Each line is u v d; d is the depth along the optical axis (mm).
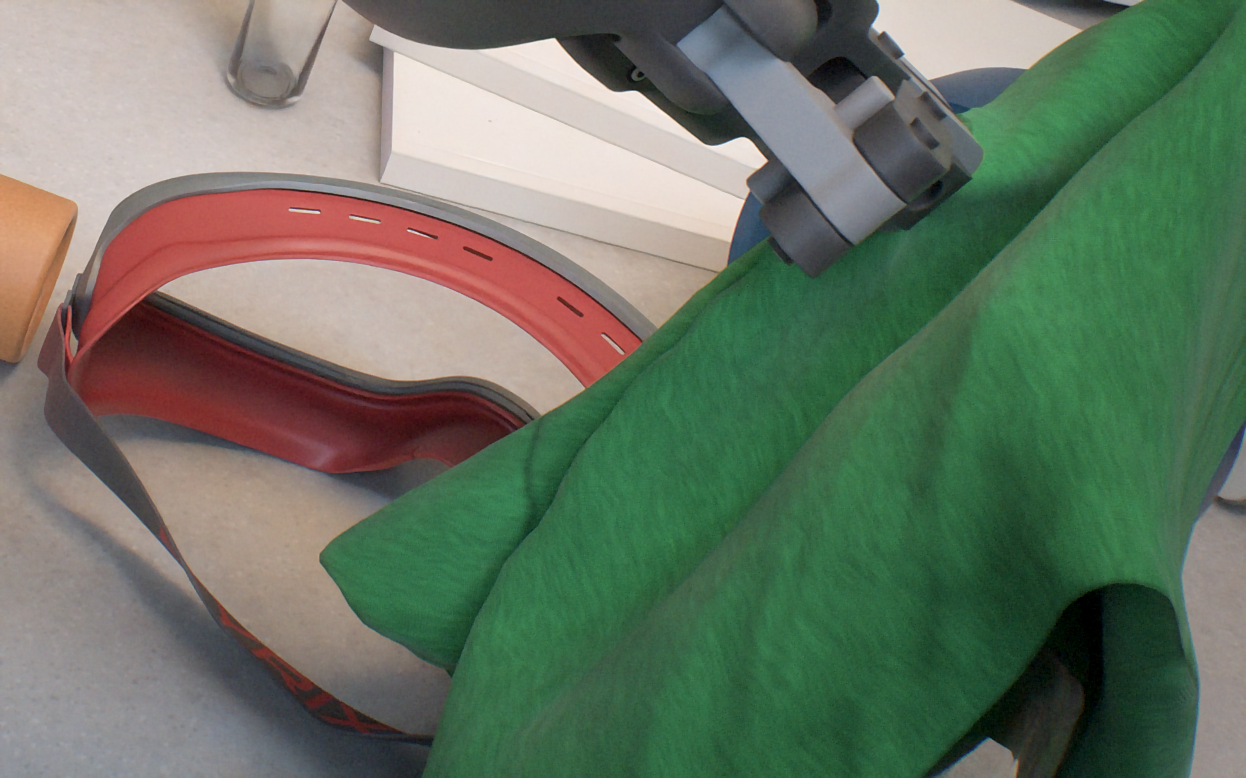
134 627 698
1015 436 525
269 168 852
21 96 846
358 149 871
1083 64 593
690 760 555
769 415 605
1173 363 543
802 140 474
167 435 752
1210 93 574
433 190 861
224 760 673
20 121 837
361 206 720
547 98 888
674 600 575
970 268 599
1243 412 623
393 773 684
